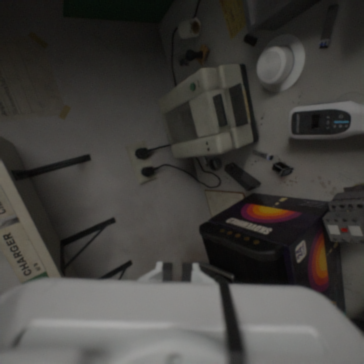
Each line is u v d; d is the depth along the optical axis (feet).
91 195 2.140
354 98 1.177
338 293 1.597
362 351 0.292
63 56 1.928
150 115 2.455
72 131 2.007
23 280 1.405
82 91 2.034
